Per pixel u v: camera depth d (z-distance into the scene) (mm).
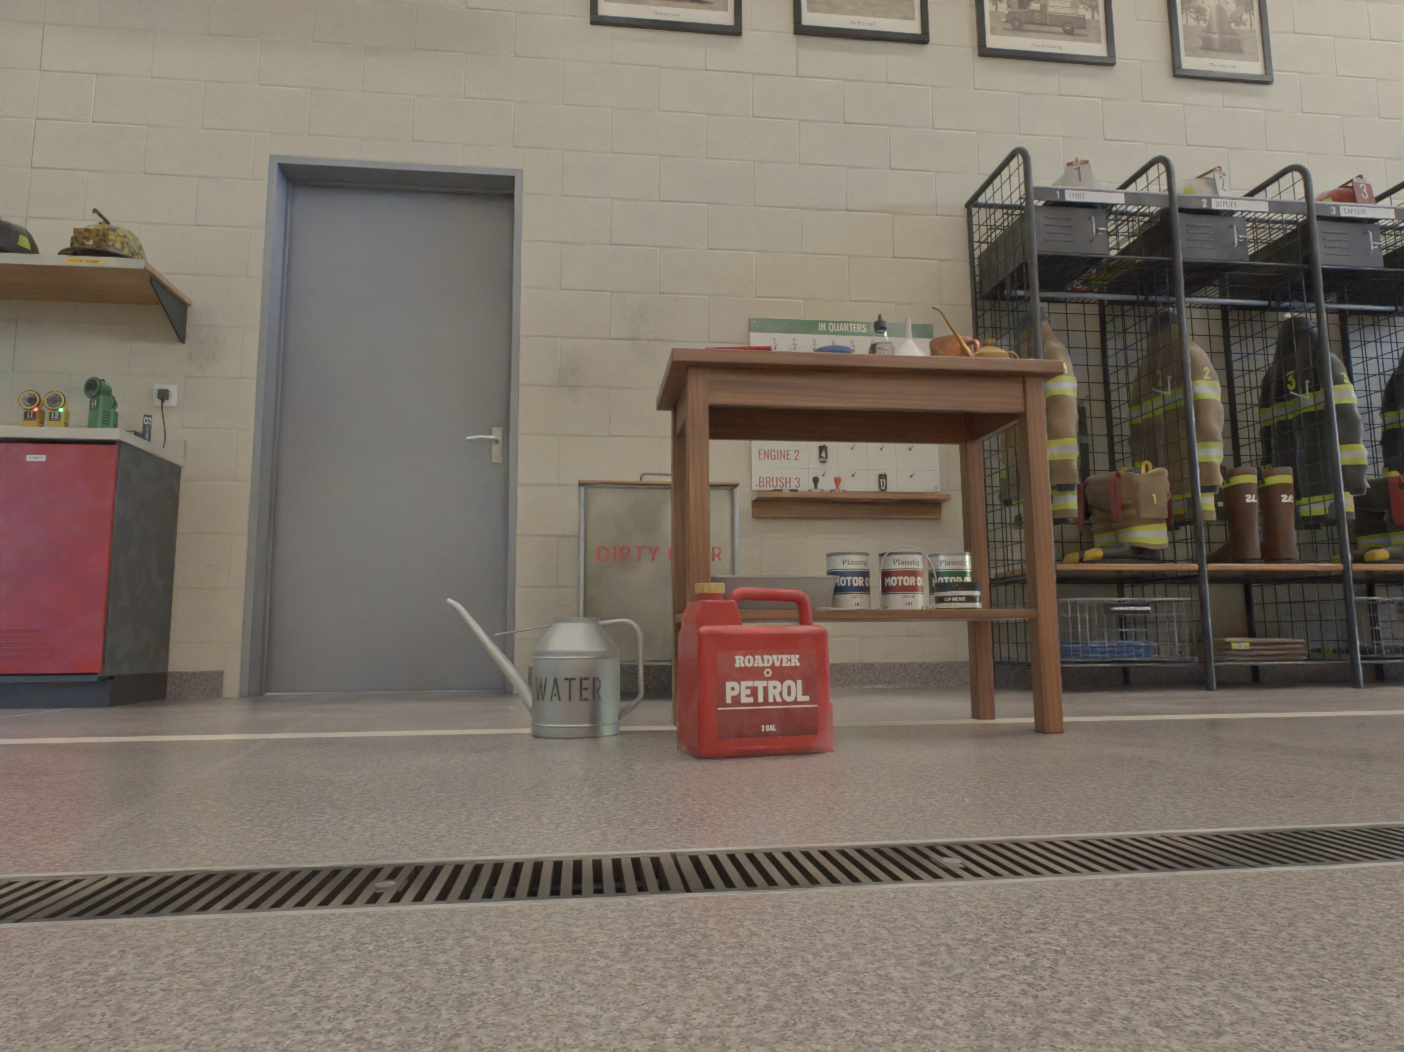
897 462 3838
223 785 1317
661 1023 488
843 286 3931
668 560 3122
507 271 3913
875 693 3343
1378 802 1107
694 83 3965
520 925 658
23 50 3616
